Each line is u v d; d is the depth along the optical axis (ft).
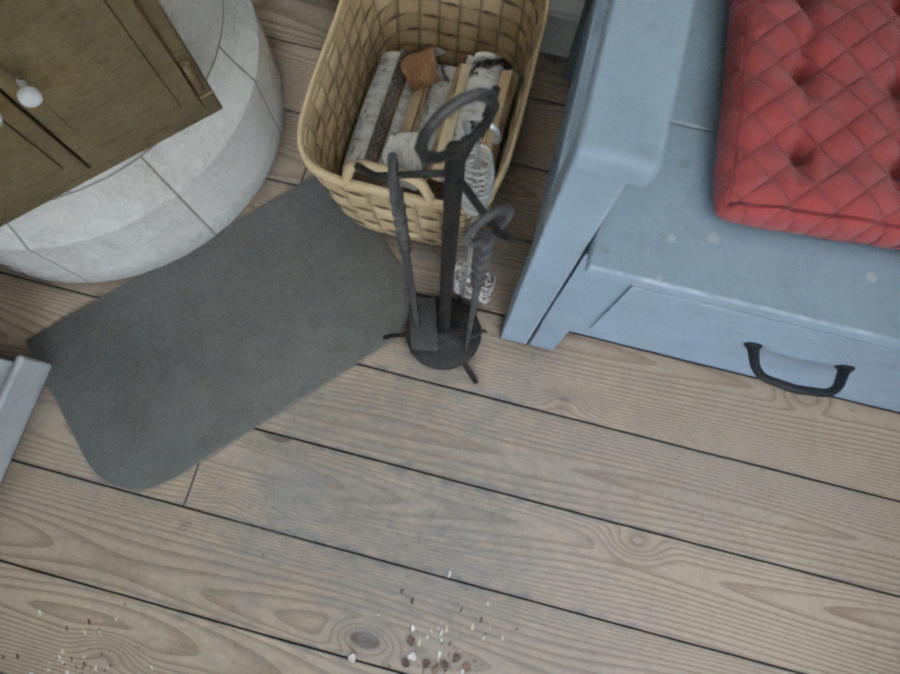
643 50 1.248
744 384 3.284
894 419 3.249
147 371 3.229
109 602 2.946
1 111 2.052
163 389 3.206
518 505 3.097
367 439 3.170
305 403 3.213
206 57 2.781
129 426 3.152
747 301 1.804
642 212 1.872
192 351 3.261
